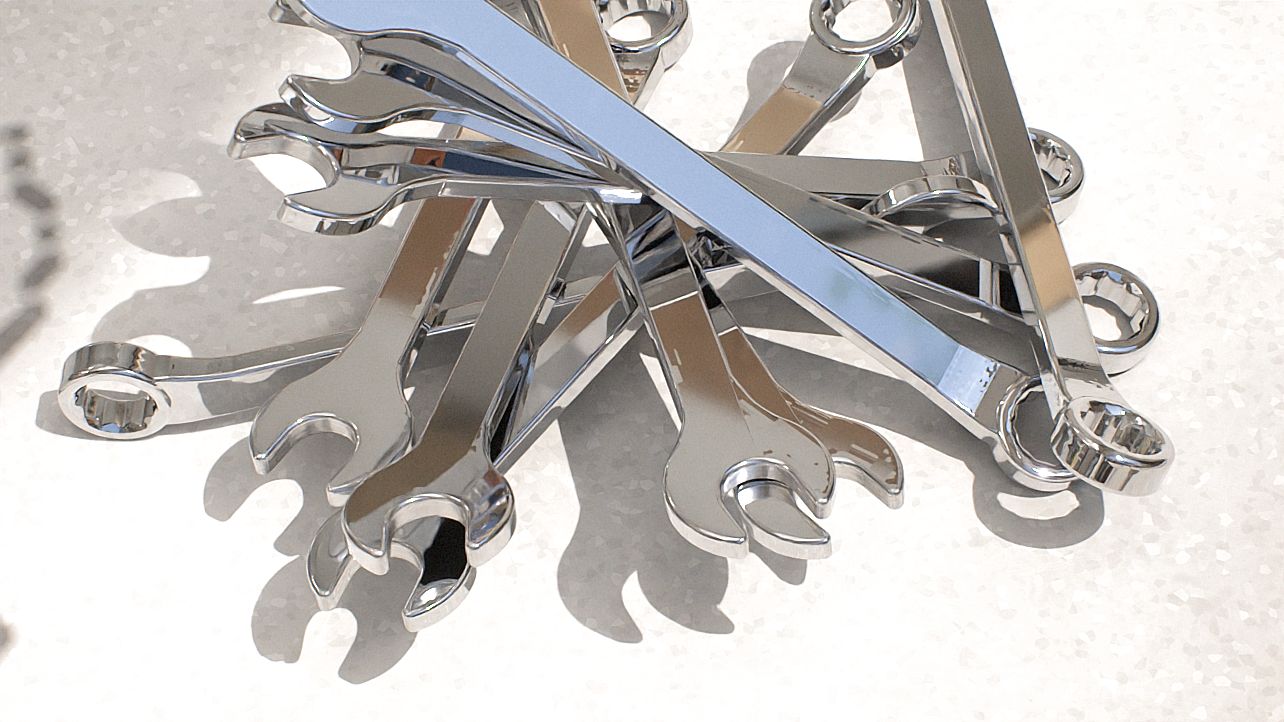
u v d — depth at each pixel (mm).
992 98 736
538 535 699
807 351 722
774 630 685
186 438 715
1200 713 671
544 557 696
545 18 732
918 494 701
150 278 739
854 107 758
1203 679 675
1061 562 691
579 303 698
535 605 690
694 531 644
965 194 708
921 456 707
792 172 710
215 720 677
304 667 683
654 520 700
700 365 669
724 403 663
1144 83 760
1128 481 668
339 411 685
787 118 725
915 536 696
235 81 768
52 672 685
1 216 749
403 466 659
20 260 742
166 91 768
